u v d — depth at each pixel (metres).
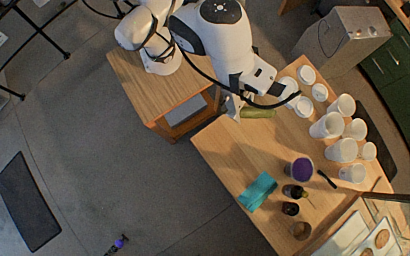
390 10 1.225
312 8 2.131
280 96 0.462
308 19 2.102
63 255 1.697
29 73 2.024
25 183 1.809
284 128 0.987
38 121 1.929
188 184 1.832
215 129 0.988
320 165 0.956
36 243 1.699
